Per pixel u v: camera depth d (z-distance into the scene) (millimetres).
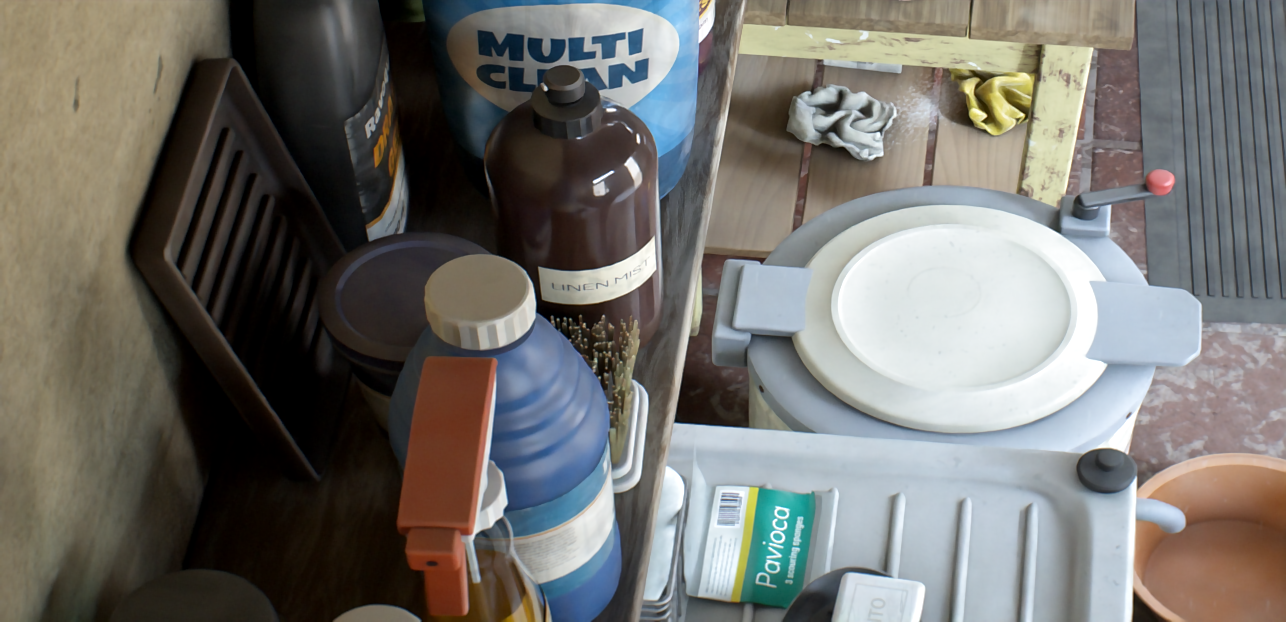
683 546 1994
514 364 1101
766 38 2714
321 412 1359
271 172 1307
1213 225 3347
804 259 2591
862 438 2137
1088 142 3439
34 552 1077
